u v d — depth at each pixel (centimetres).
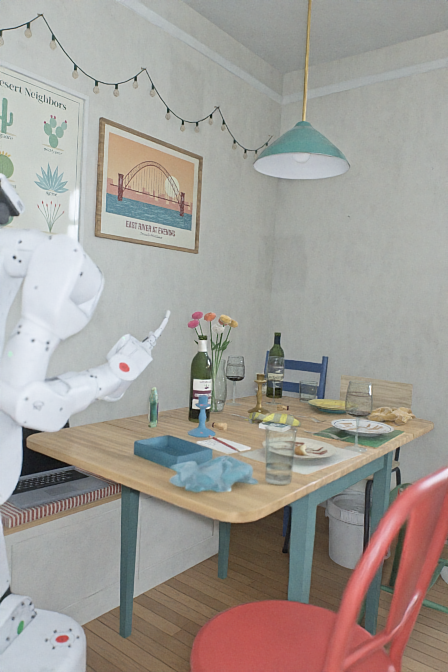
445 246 261.6
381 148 281.6
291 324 318.4
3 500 106.2
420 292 269.7
